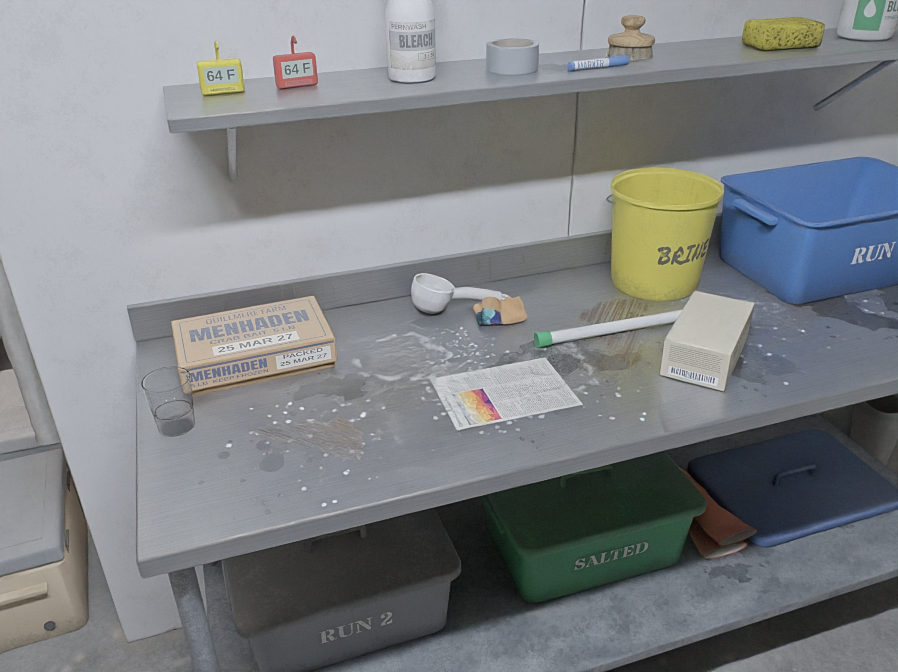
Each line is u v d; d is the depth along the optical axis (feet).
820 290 5.711
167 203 5.098
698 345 4.754
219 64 4.461
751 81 6.086
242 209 5.276
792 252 5.554
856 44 5.525
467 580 6.191
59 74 4.553
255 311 5.299
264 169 5.196
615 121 5.869
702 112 6.076
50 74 4.538
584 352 5.217
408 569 5.413
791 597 6.002
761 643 6.659
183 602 4.036
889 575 6.234
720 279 6.103
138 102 4.758
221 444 4.435
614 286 6.028
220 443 4.442
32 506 6.788
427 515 5.862
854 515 6.647
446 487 4.113
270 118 4.281
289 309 5.317
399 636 5.635
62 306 5.196
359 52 5.036
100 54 4.572
